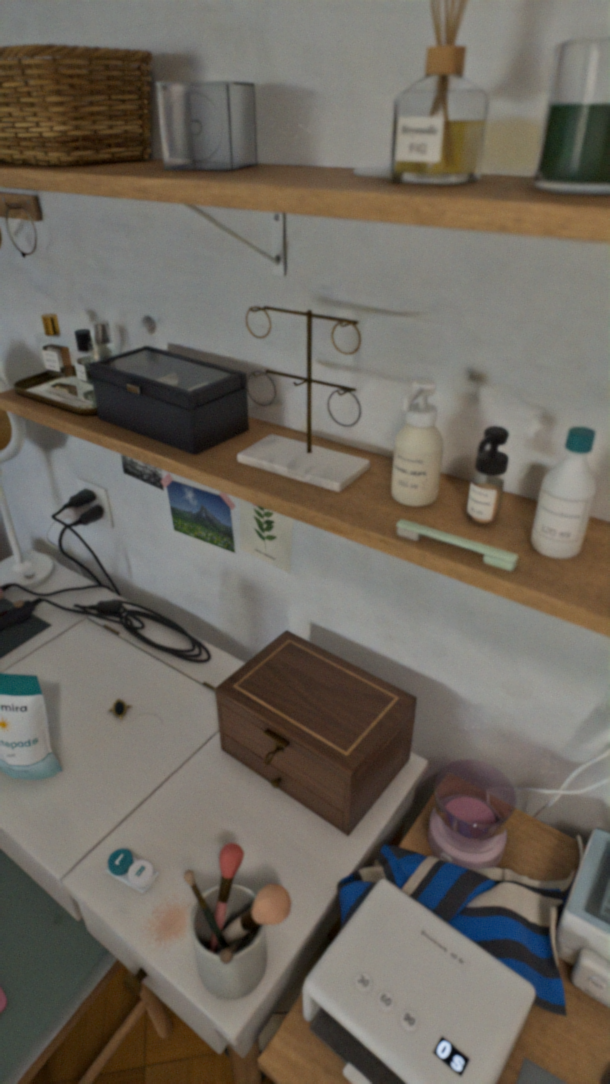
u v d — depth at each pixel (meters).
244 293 0.880
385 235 0.729
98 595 1.373
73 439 1.282
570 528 0.639
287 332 0.866
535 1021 0.730
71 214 1.009
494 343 0.711
